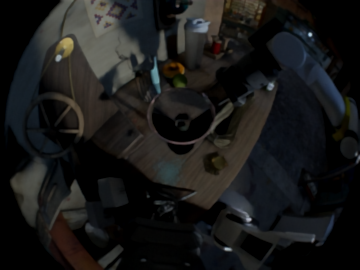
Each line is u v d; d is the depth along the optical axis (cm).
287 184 93.1
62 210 39.6
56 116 15.5
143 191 26.9
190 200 26.2
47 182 21.8
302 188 86.3
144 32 30.3
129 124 32.2
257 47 14.3
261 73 16.4
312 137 119.6
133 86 41.7
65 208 43.1
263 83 18.3
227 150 31.5
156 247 6.1
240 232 26.8
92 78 19.6
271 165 105.0
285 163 104.8
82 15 8.1
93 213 16.7
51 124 14.1
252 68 17.2
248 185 97.7
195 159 30.6
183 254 5.7
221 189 27.2
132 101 38.5
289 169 100.9
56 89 12.3
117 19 18.6
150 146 31.9
